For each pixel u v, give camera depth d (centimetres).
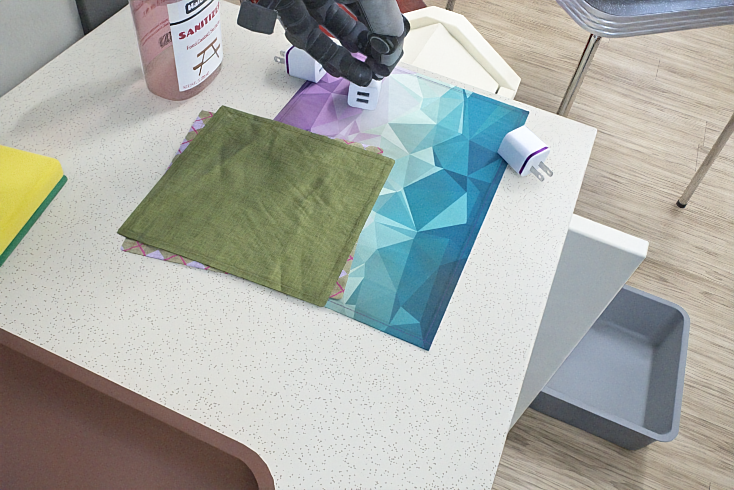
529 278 54.8
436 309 51.5
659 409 144.4
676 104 231.8
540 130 67.6
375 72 60.9
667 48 255.4
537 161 61.7
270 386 46.0
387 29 53.8
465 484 43.0
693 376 159.2
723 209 199.0
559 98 226.6
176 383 45.3
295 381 46.4
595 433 144.9
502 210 59.6
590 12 120.0
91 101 63.1
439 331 50.4
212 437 37.6
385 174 60.4
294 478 42.0
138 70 66.9
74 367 39.5
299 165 59.9
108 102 63.2
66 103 62.5
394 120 65.9
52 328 47.0
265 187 57.7
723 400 155.7
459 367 48.6
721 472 143.9
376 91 64.5
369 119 65.5
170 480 37.7
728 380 159.5
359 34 58.9
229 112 63.9
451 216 58.2
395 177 60.6
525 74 233.7
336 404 45.6
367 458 43.4
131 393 38.8
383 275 53.1
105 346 46.6
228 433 43.5
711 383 158.5
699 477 142.6
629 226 190.0
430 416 45.8
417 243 55.7
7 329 46.6
